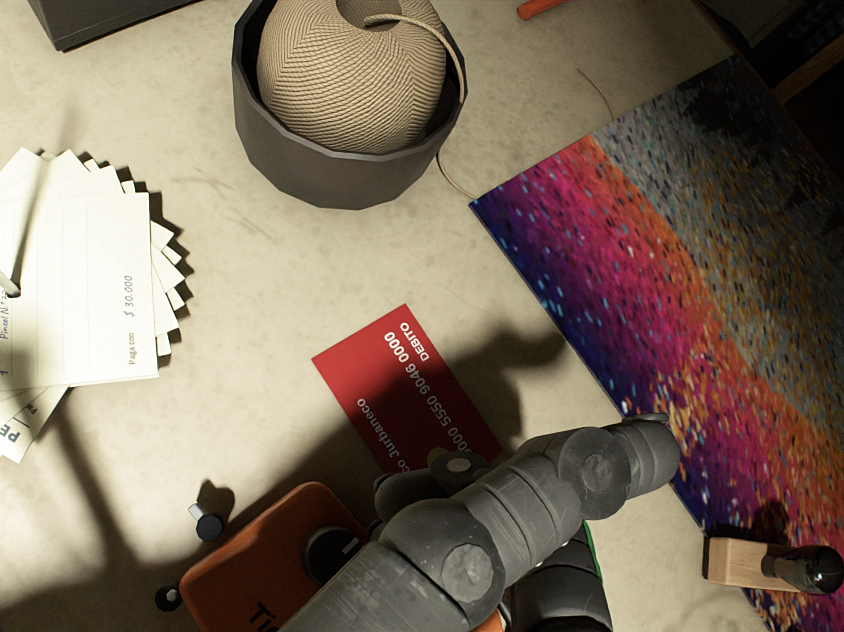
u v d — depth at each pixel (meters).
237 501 0.235
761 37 1.263
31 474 0.214
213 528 0.205
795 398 0.340
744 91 0.411
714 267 0.348
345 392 0.260
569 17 0.377
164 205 0.260
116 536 0.217
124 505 0.222
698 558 0.292
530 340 0.297
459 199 0.308
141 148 0.264
